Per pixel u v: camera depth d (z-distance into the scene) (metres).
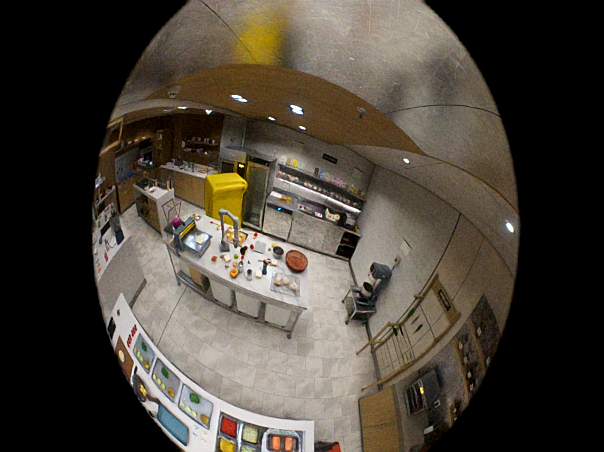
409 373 1.023
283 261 1.971
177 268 1.836
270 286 1.540
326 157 3.560
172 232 1.278
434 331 0.951
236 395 0.970
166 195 1.918
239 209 2.894
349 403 1.215
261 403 1.020
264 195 3.277
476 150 0.107
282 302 1.476
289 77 0.471
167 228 1.265
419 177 1.406
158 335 0.810
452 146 0.225
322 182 3.848
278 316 1.847
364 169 3.642
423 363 0.887
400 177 2.398
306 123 1.685
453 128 0.160
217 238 1.782
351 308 2.590
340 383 1.488
